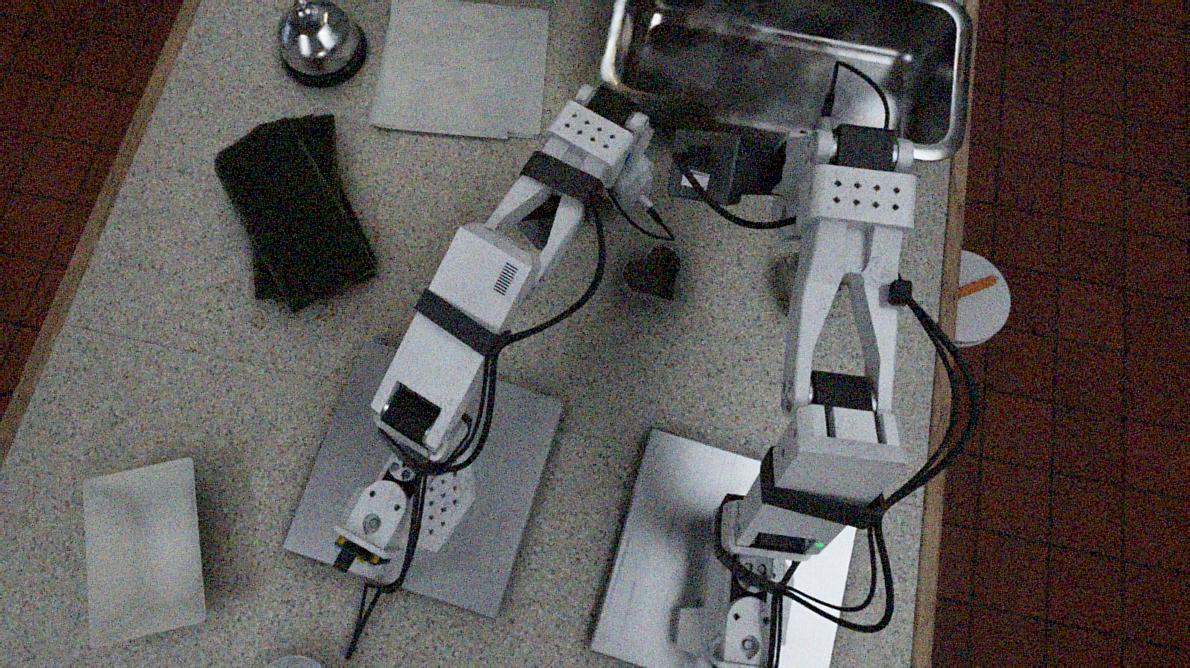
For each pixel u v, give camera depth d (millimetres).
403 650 547
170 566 561
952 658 1381
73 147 1660
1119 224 1632
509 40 690
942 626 1396
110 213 642
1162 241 1621
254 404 597
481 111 668
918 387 606
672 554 554
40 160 1650
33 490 576
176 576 559
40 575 559
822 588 548
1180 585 1421
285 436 590
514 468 570
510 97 673
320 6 648
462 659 545
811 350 356
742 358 611
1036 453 1489
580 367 608
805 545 429
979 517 1453
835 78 435
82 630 548
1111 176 1665
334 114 671
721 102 677
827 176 357
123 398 597
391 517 488
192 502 574
